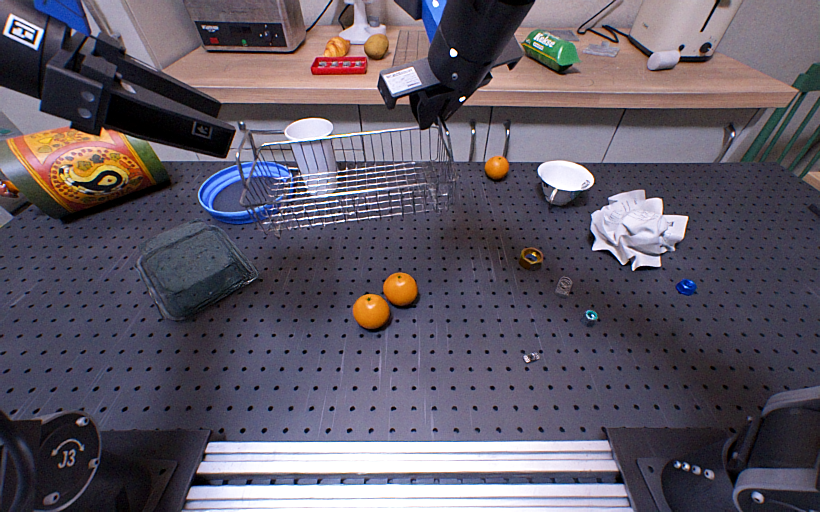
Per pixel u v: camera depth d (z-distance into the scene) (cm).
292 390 42.7
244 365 44.9
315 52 100.1
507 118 89.8
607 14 119.7
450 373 44.4
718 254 59.7
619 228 58.7
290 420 40.2
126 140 63.2
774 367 45.1
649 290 54.0
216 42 95.6
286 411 40.9
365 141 95.2
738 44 126.3
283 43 95.9
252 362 45.2
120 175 63.9
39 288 53.7
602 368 45.0
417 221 65.4
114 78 20.6
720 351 47.0
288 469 34.0
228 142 26.2
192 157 99.7
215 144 26.7
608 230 61.6
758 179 76.0
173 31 93.9
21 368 44.6
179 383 43.2
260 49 97.2
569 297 53.0
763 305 52.1
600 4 117.7
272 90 81.7
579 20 121.1
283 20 92.2
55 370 44.4
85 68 18.8
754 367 45.1
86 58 19.8
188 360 45.3
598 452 35.4
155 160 66.4
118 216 65.9
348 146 96.4
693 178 76.3
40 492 21.6
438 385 43.2
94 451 25.7
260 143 96.1
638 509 31.5
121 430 39.4
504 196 71.1
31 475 15.9
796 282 55.3
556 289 53.1
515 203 69.5
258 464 34.3
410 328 49.0
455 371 44.6
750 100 81.8
